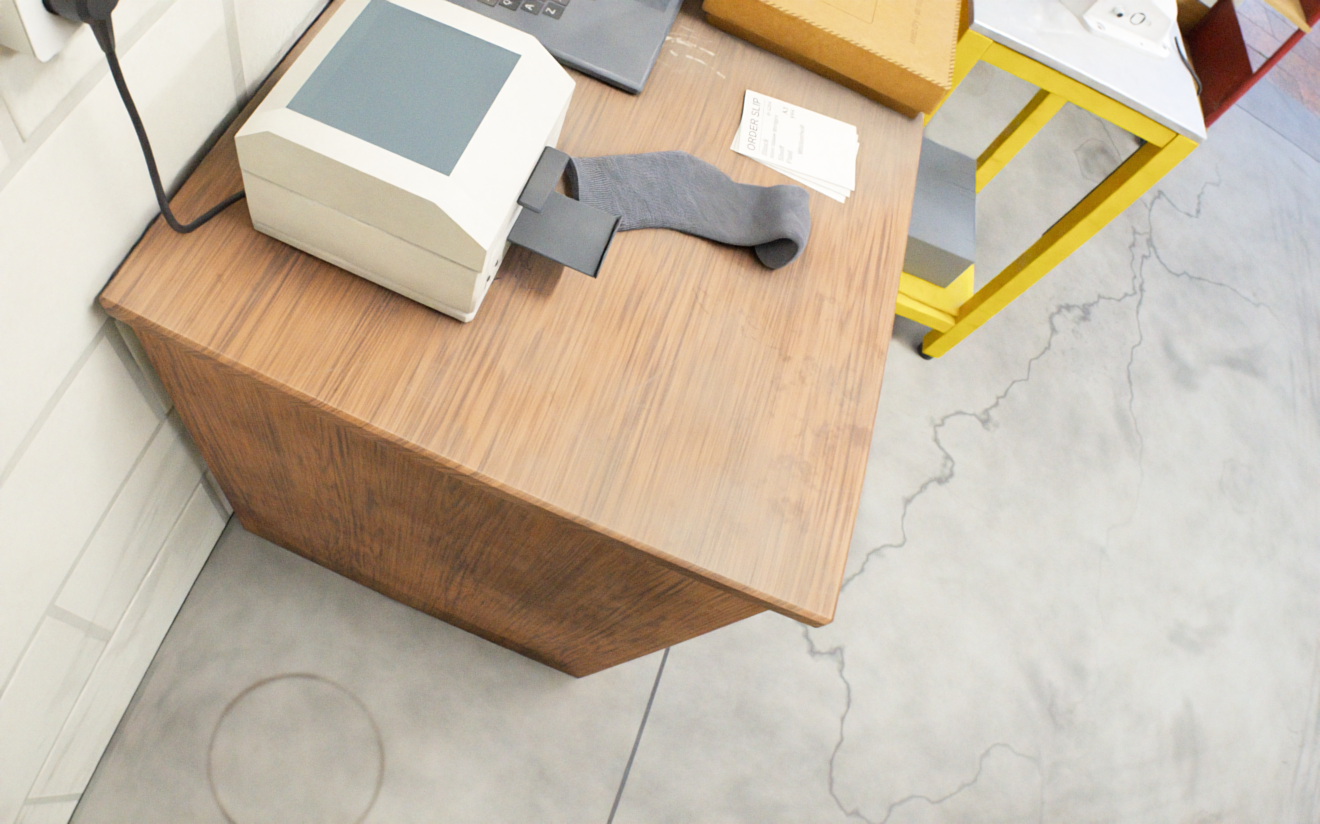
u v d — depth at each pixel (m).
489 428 0.617
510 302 0.672
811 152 0.811
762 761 1.221
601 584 0.749
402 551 0.940
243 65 0.720
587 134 0.771
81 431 0.697
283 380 0.605
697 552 0.600
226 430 0.803
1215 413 1.739
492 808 1.126
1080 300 1.814
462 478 0.612
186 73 0.633
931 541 1.455
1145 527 1.553
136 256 0.629
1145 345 1.792
